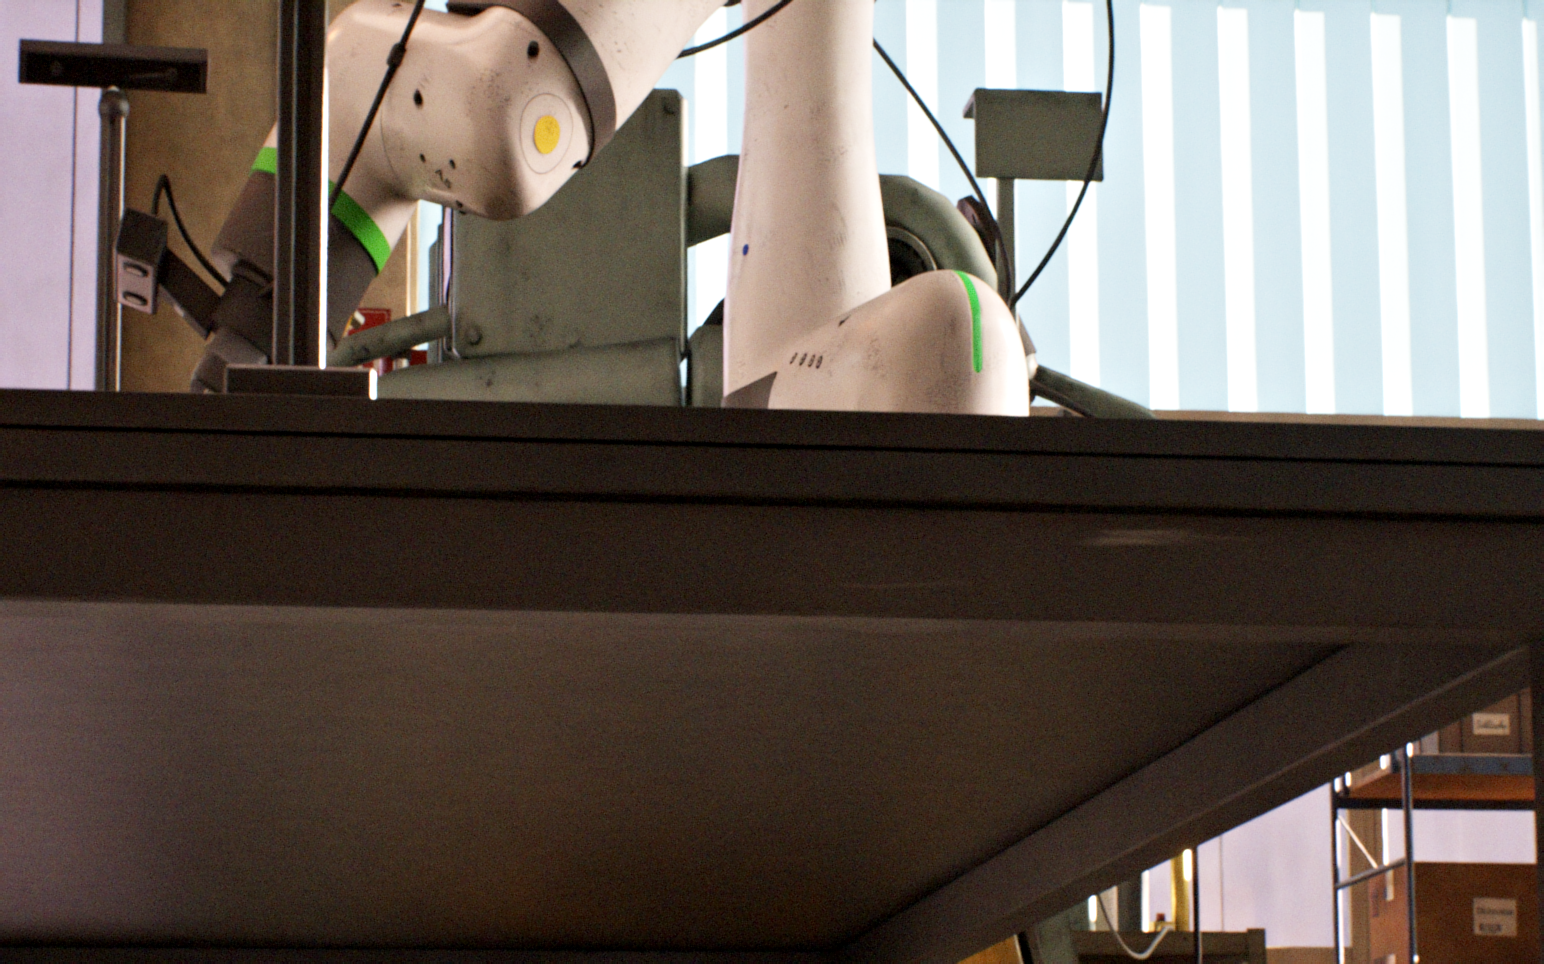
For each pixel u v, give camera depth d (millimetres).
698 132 12715
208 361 2444
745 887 2857
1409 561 1546
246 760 2195
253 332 2479
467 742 2133
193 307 2493
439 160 2424
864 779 2290
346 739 2119
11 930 3130
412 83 2441
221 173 12368
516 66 2411
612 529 1500
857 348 2534
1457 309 12987
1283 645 1843
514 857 2662
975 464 1515
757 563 1506
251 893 2873
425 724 2067
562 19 2428
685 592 1500
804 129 2717
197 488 1480
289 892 2869
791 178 2709
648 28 2460
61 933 3157
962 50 12879
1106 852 2332
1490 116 13104
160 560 1472
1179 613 1528
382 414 1482
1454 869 10012
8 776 2252
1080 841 2403
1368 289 12950
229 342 2462
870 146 2746
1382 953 10213
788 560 1508
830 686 1953
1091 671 1913
